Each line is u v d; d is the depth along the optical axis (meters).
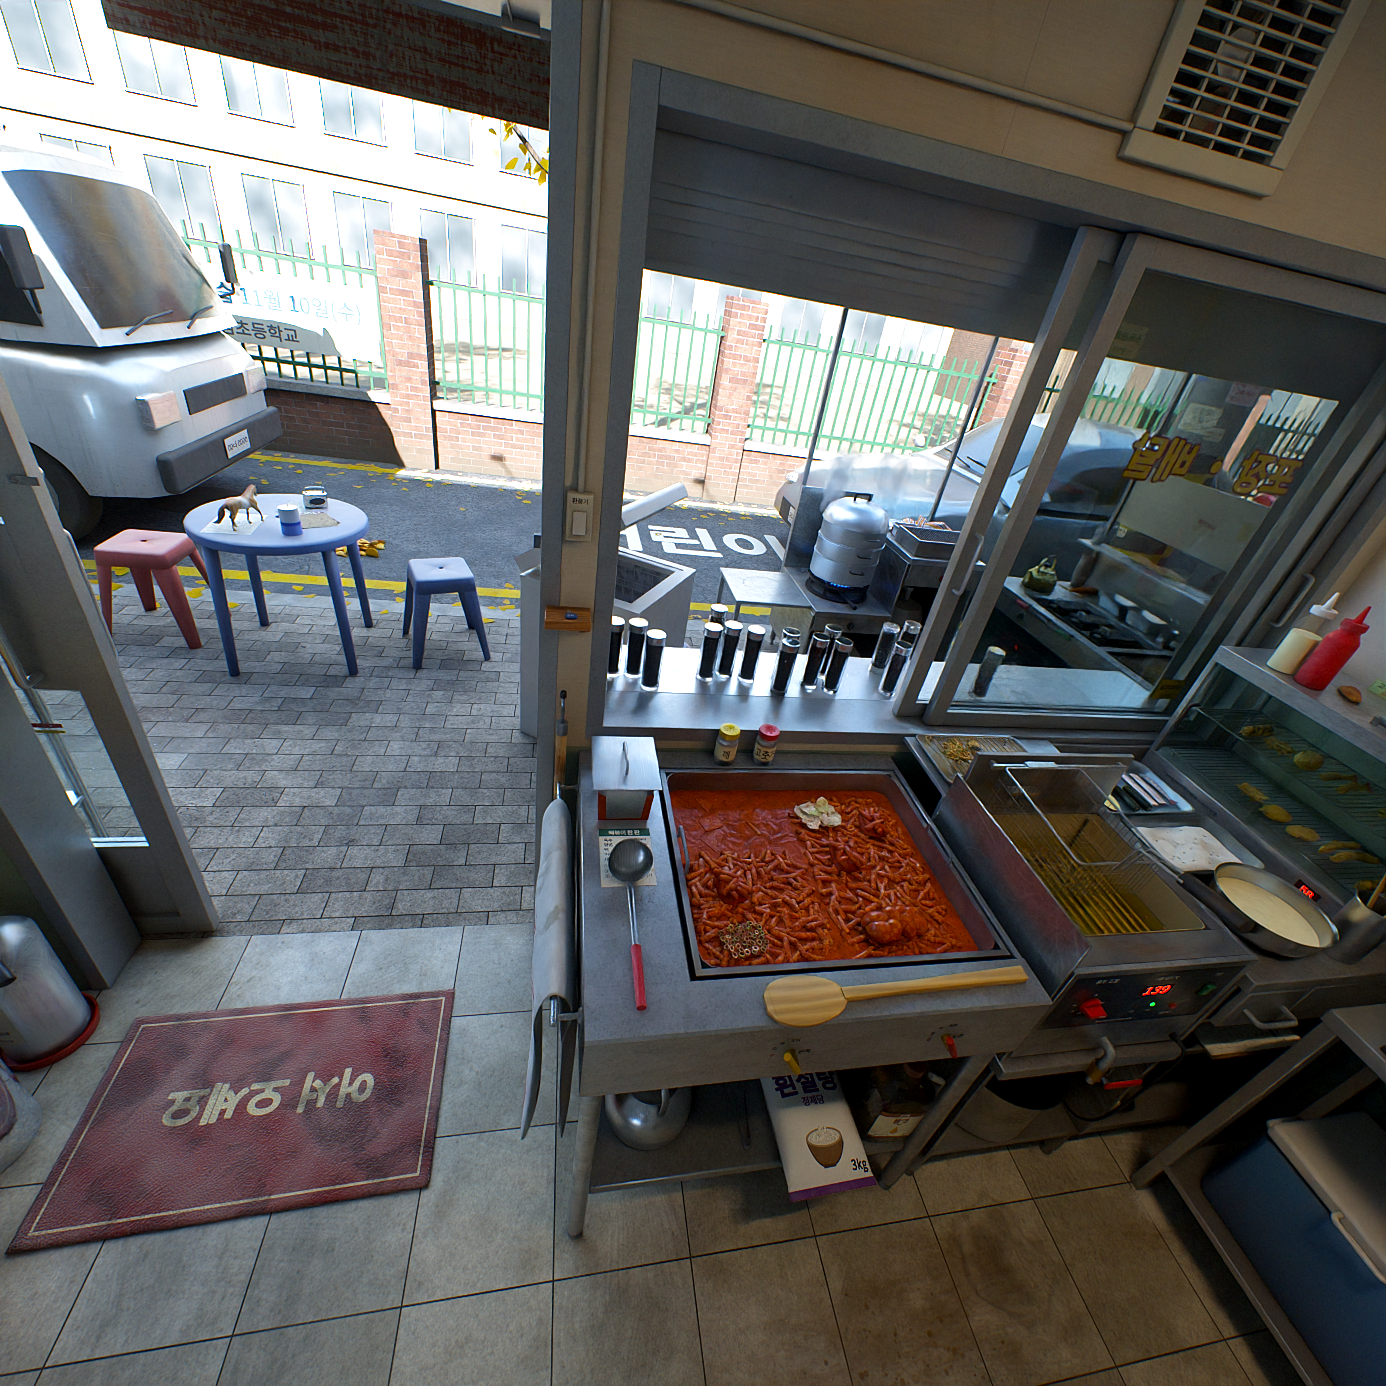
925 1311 1.379
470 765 2.625
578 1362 1.234
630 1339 1.272
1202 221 1.086
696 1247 1.411
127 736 1.456
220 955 1.796
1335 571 1.585
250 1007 1.684
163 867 1.683
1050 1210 1.581
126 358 3.328
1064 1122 1.617
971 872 1.365
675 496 2.539
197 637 3.012
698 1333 1.294
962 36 0.900
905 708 1.700
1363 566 1.594
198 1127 1.448
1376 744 1.308
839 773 1.568
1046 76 0.942
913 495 4.530
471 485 5.793
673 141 1.036
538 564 2.397
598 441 1.120
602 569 1.253
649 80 0.869
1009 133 0.973
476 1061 1.665
